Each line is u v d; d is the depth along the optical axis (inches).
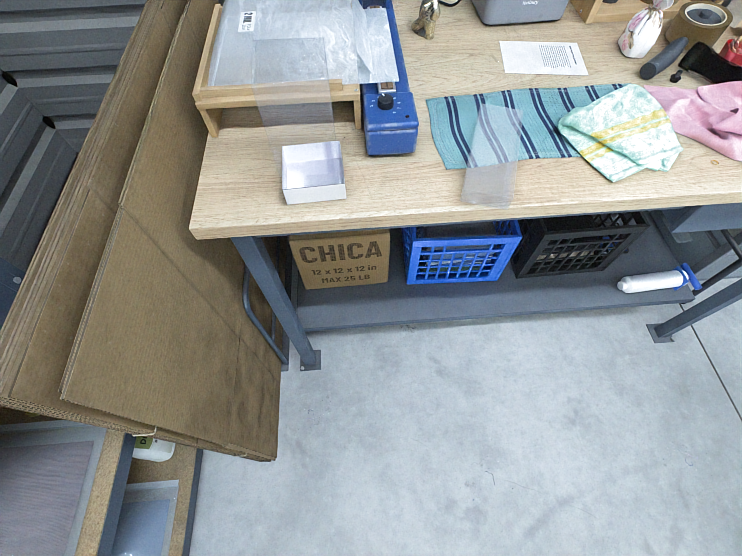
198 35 31.24
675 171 25.85
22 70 43.34
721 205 27.82
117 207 21.21
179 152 26.31
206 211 24.54
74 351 15.77
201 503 46.97
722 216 29.11
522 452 49.44
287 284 62.11
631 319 58.56
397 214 24.28
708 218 29.20
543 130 27.90
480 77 31.34
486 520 45.77
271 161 26.74
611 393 53.05
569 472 48.23
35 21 39.66
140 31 26.56
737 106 28.74
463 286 52.83
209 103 25.43
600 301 51.46
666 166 25.83
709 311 48.31
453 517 45.95
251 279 42.28
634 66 31.87
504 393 53.21
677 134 27.67
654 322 58.28
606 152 26.18
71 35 40.44
